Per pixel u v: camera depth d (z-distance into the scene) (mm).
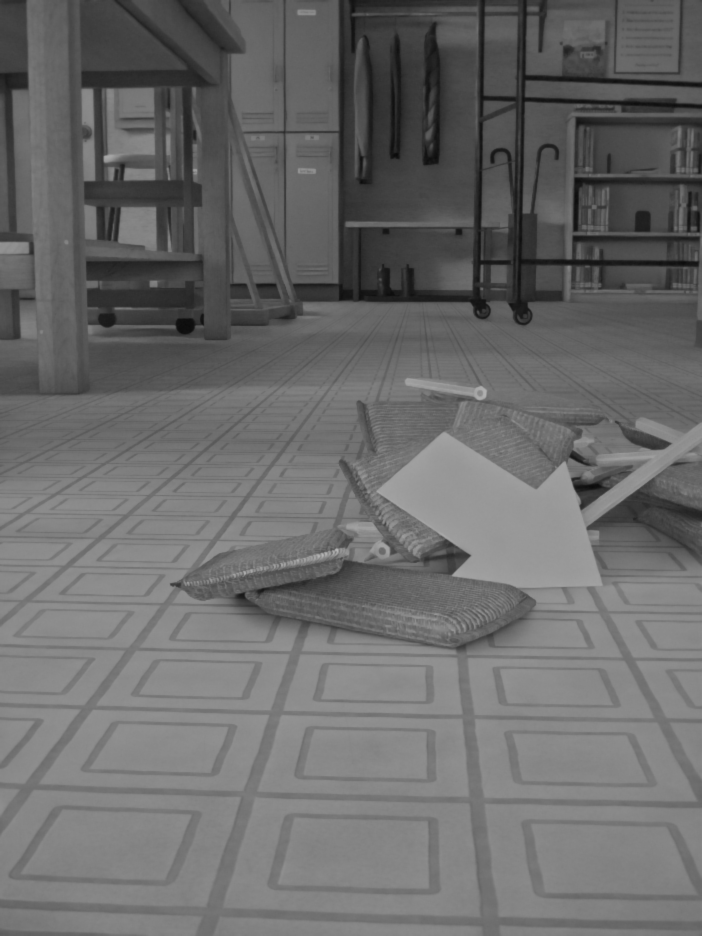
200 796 407
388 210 7108
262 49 6611
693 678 526
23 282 1713
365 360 2381
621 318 4574
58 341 1709
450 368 2193
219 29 2720
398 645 573
